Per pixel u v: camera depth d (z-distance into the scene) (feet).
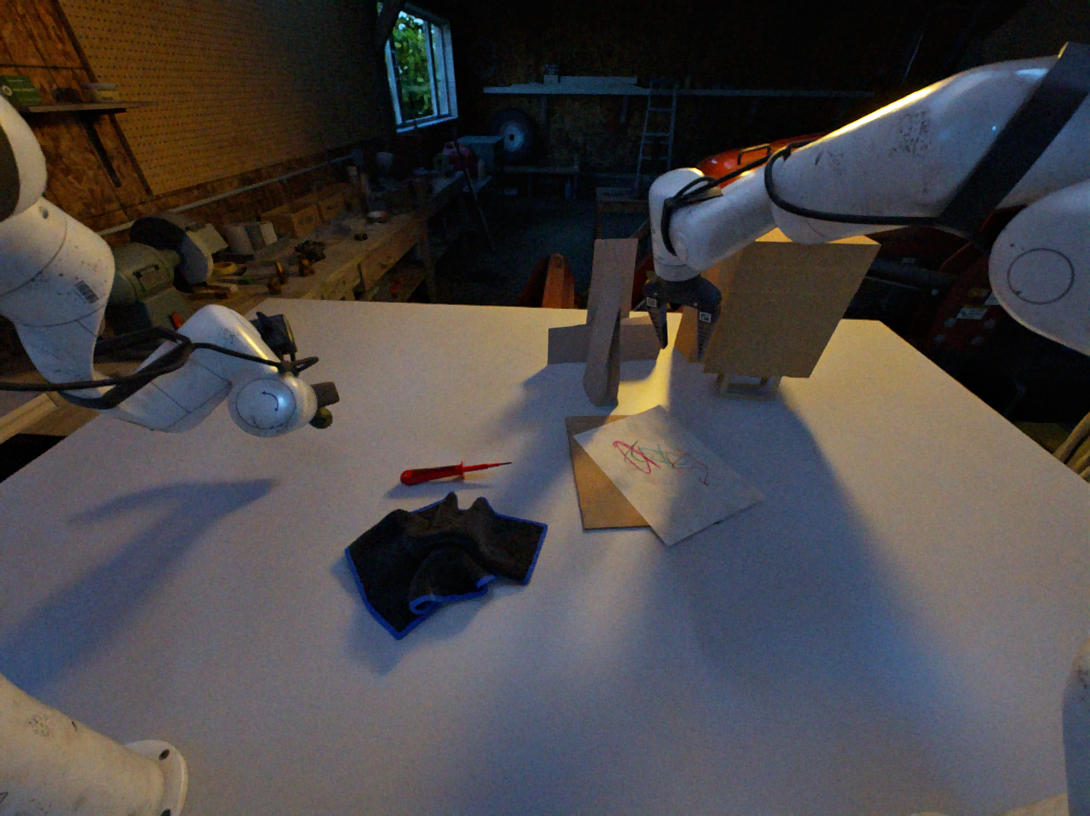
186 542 2.088
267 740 1.463
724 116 21.176
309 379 3.243
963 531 2.180
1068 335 0.670
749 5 18.730
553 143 22.397
